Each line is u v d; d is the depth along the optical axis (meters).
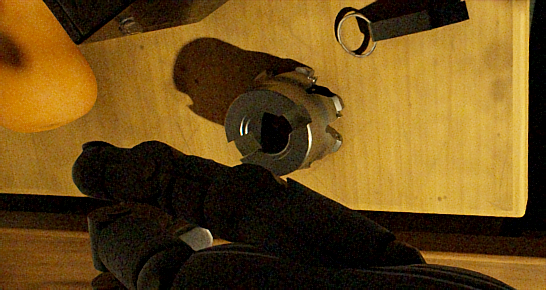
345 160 0.426
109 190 0.183
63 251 0.517
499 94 0.393
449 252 0.461
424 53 0.393
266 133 0.412
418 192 0.425
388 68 0.400
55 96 0.386
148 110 0.438
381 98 0.407
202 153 0.442
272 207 0.165
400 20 0.373
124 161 0.182
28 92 0.376
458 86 0.396
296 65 0.409
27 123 0.388
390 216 0.598
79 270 0.520
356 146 0.421
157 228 0.182
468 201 0.421
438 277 0.150
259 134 0.395
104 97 0.440
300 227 0.159
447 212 0.427
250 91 0.372
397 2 0.385
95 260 0.192
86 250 0.512
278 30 0.404
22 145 0.465
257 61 0.413
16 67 0.375
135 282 0.166
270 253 0.159
